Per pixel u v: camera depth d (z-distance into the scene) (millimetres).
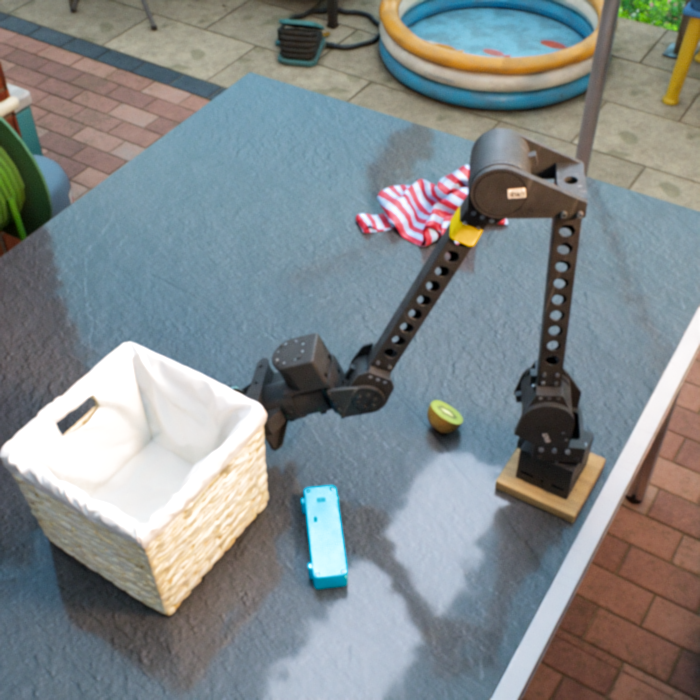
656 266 1865
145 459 1518
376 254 1903
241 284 1845
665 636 2277
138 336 1748
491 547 1421
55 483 1249
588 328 1746
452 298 1808
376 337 1737
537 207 1113
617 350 1705
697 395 2814
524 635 1325
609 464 1527
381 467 1529
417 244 1921
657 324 1751
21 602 1368
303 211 2005
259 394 1413
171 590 1326
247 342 1733
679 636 2276
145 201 2038
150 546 1223
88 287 1845
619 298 1802
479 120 3879
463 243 1190
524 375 1412
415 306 1275
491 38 4350
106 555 1322
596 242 1919
